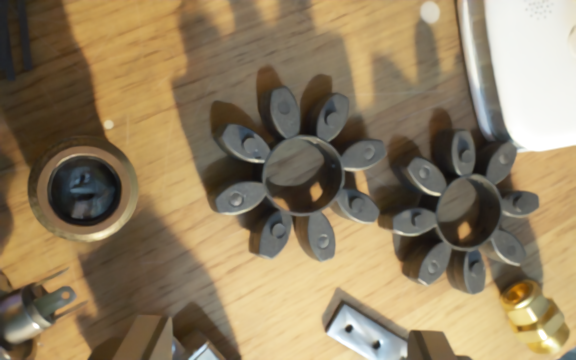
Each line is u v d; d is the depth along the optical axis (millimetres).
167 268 337
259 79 349
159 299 337
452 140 360
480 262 369
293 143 356
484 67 373
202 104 340
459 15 381
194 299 342
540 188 407
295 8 354
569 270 416
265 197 334
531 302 376
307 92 358
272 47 351
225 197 322
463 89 388
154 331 132
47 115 317
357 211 341
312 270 362
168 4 333
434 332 138
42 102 316
